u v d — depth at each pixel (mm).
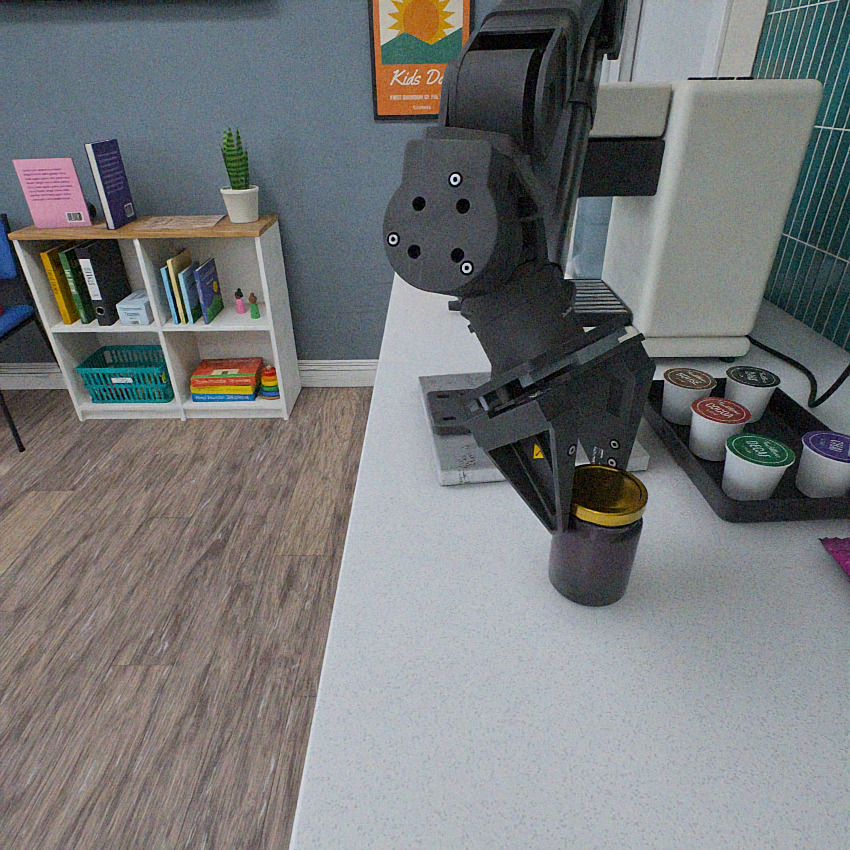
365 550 448
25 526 1869
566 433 324
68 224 2122
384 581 420
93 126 2150
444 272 282
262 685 1362
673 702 335
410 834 279
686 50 1842
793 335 806
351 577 424
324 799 293
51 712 1311
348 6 1954
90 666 1413
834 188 785
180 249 2353
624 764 306
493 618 390
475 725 325
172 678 1381
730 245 651
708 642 371
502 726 324
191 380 2366
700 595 404
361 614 394
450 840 276
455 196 274
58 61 2045
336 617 392
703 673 351
